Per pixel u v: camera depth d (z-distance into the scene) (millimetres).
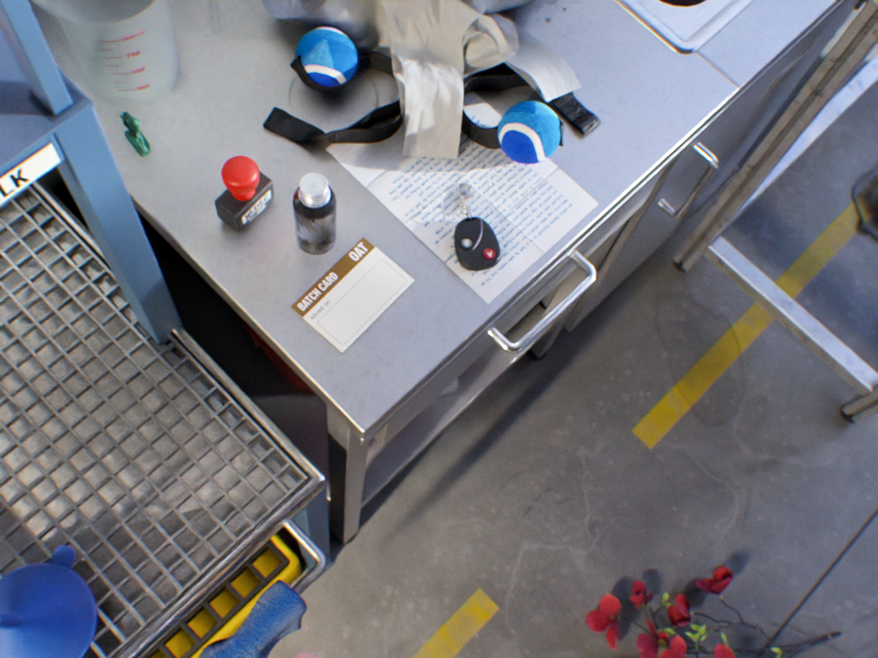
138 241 875
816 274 2021
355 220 988
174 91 1022
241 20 1060
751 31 1119
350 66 1003
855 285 2021
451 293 970
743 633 1750
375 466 1608
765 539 1814
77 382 1088
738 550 1802
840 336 1976
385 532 1755
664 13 1113
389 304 957
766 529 1821
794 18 1131
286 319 944
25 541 1024
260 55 1047
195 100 1020
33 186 1125
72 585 960
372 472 1604
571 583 1753
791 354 1952
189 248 961
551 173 1028
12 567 1013
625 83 1078
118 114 1006
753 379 1925
